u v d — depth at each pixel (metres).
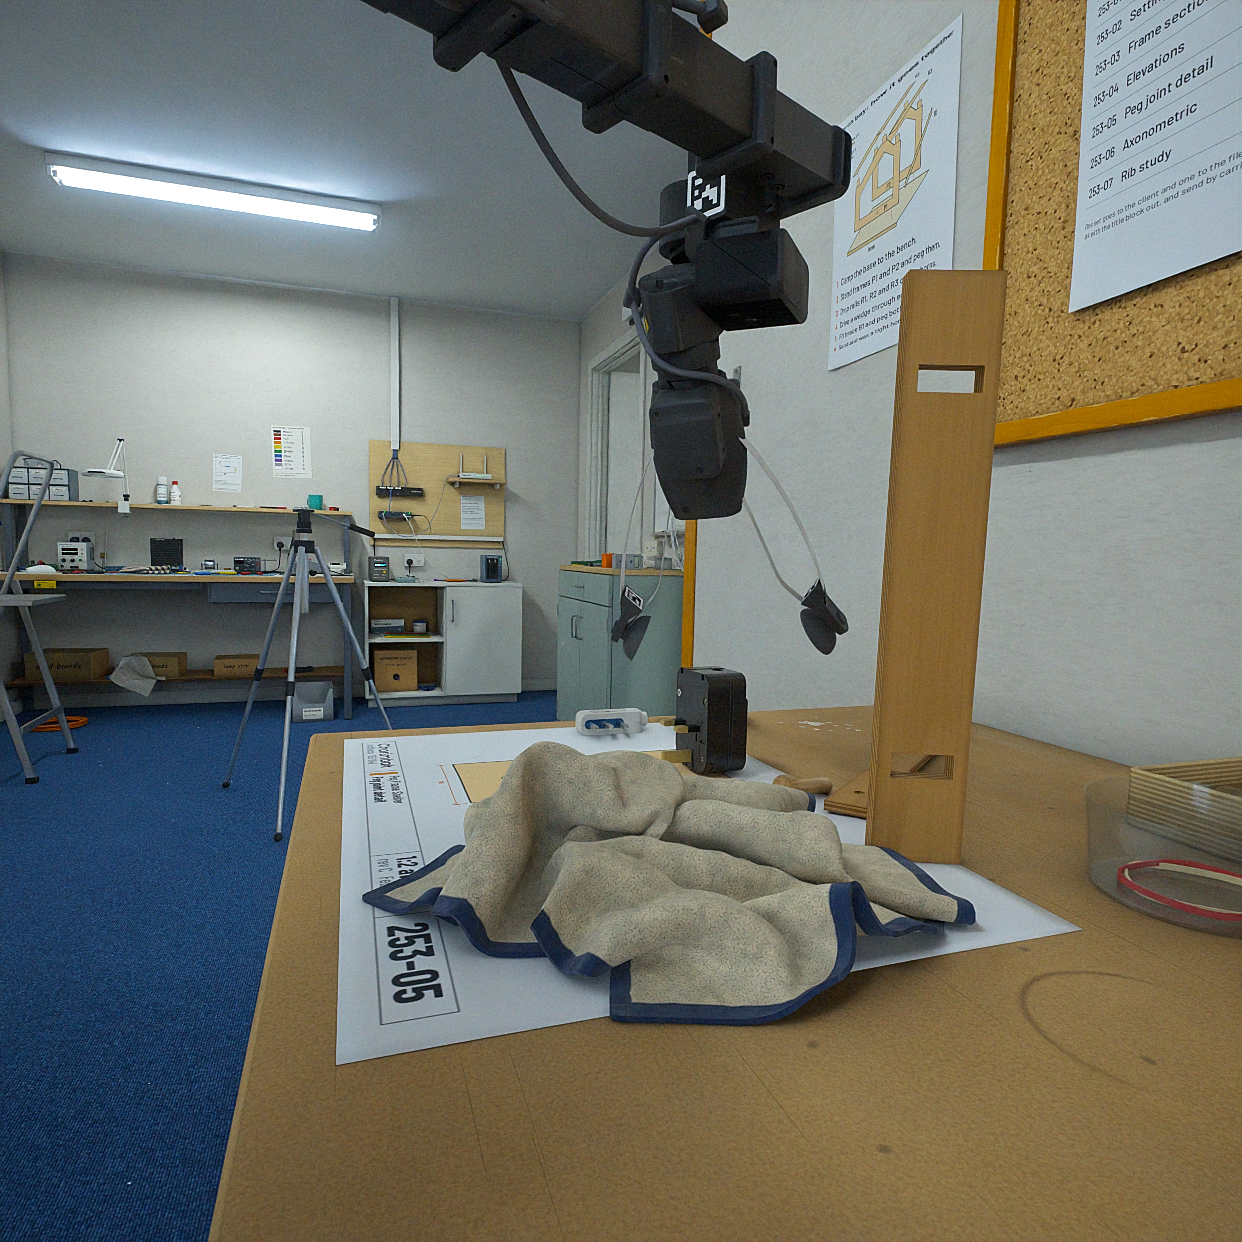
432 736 0.645
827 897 0.286
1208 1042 0.254
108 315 4.204
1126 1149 0.207
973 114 0.759
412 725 4.058
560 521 5.119
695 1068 0.236
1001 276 0.367
